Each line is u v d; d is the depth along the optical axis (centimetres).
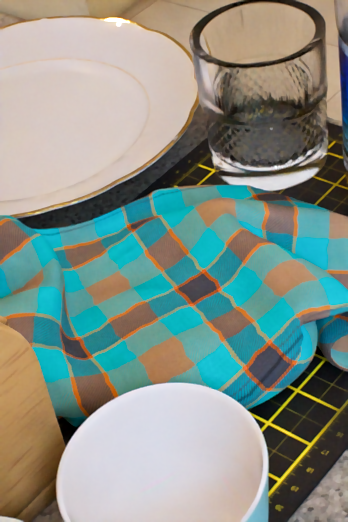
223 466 50.3
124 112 77.3
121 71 80.8
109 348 57.0
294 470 51.8
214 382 53.8
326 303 54.4
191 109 72.6
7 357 46.5
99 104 78.6
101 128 76.2
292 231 62.0
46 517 52.1
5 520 44.7
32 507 51.5
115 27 83.1
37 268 59.4
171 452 50.9
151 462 51.0
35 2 281.3
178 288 59.4
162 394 48.8
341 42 57.7
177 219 62.9
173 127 71.7
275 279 56.3
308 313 53.6
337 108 236.4
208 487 50.6
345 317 56.4
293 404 54.9
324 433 53.2
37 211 66.5
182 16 277.6
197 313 57.3
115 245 63.8
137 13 282.3
